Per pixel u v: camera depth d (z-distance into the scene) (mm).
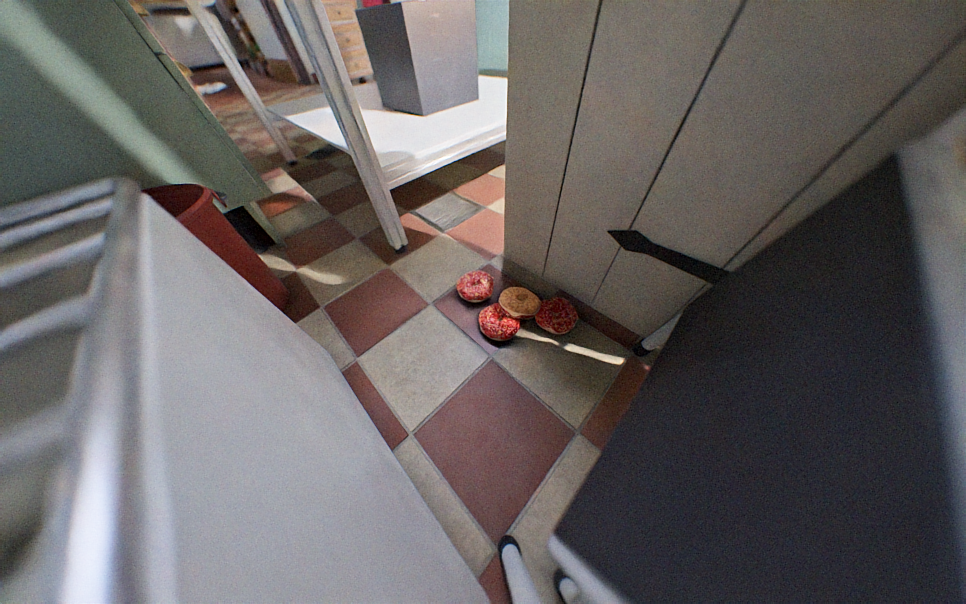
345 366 479
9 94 354
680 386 169
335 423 220
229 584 65
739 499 80
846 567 50
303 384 218
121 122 435
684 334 233
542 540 306
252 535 80
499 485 345
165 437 78
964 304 67
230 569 68
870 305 88
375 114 804
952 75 147
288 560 85
